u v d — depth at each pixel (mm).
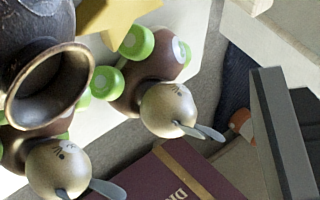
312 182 129
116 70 589
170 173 1948
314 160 137
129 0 528
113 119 680
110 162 1927
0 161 544
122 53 579
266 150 143
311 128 142
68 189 516
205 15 674
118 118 686
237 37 1733
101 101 641
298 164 132
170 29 644
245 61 2069
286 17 1648
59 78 443
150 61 589
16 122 414
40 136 524
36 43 409
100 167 1904
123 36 554
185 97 590
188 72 728
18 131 522
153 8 558
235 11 1686
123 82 591
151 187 1915
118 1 518
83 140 665
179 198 1899
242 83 2165
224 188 1931
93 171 1890
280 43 1615
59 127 528
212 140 2325
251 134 2236
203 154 2394
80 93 443
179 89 591
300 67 1601
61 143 524
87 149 1785
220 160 2393
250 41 1699
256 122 155
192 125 597
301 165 132
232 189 1931
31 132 520
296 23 1637
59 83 443
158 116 582
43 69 432
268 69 149
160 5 563
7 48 403
